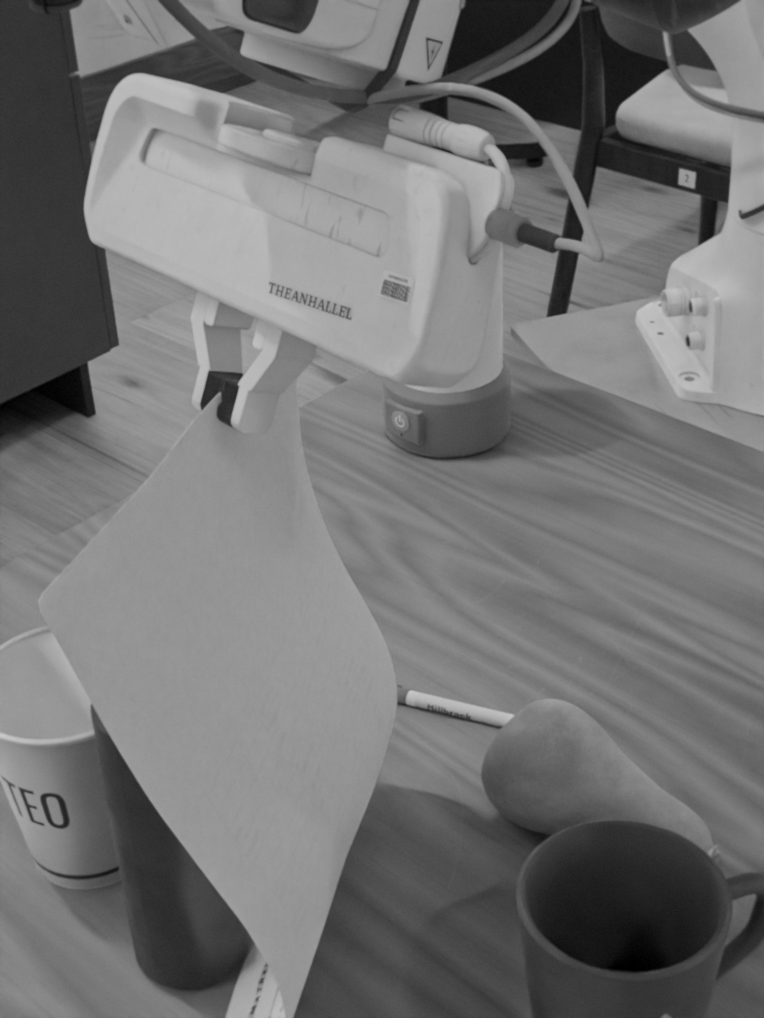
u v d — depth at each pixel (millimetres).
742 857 791
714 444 1120
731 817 814
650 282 3052
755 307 1201
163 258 639
